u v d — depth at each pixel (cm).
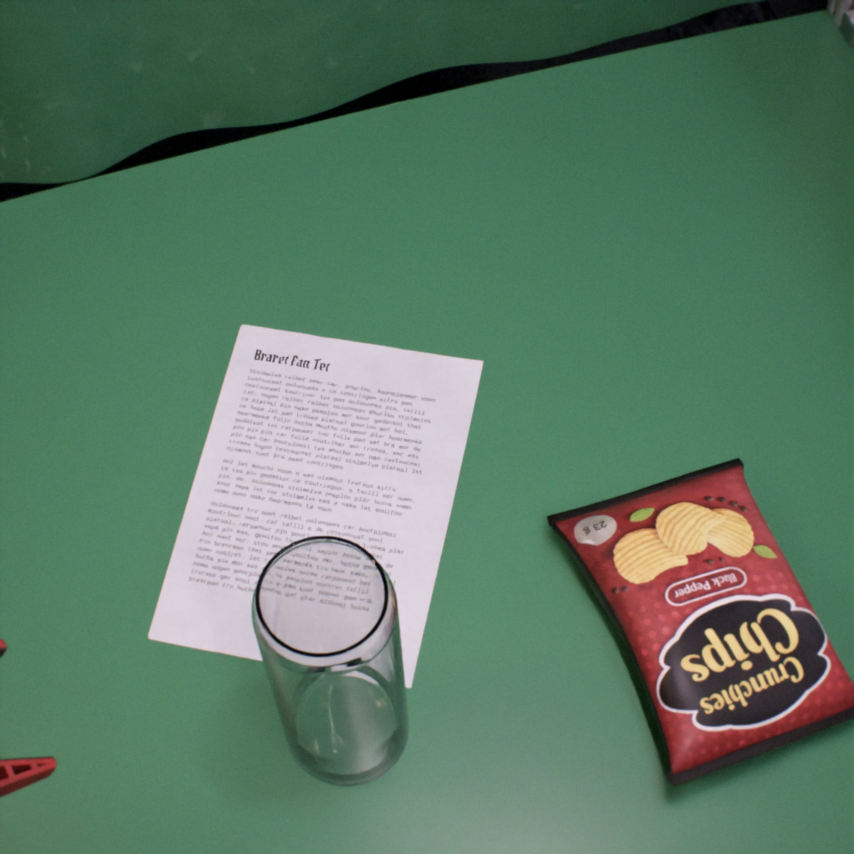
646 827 88.7
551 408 101.6
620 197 109.2
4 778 69.2
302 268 107.0
